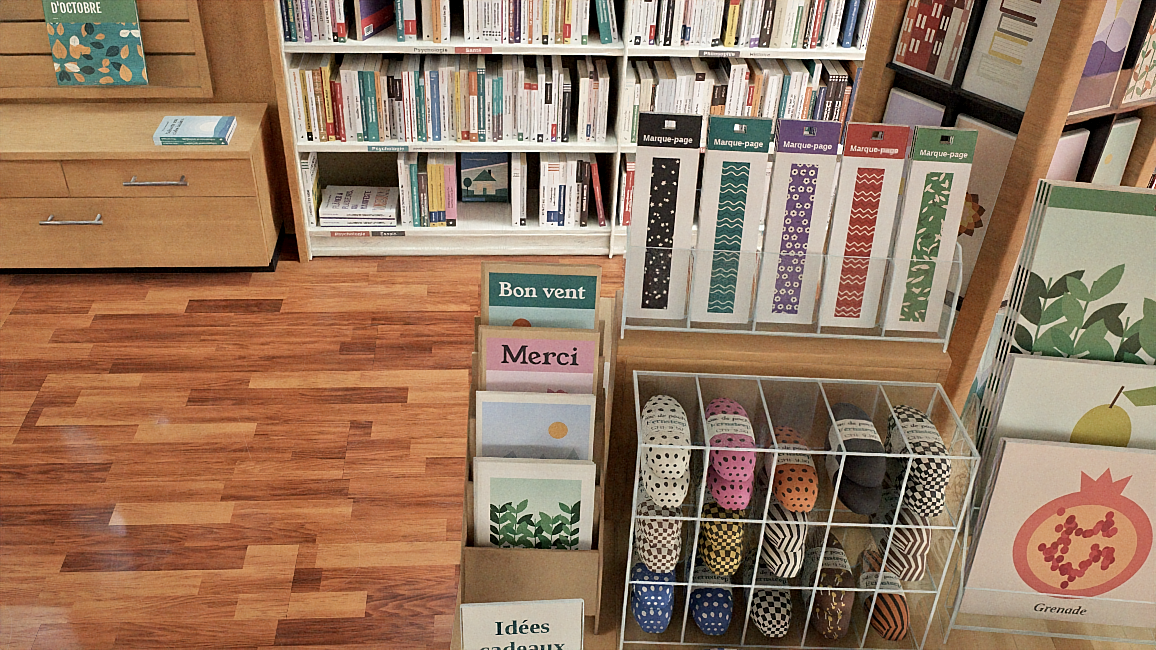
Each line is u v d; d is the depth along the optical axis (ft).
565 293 3.296
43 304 9.181
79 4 8.575
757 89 9.273
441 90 9.052
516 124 9.368
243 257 9.383
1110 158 3.502
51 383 8.336
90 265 9.308
